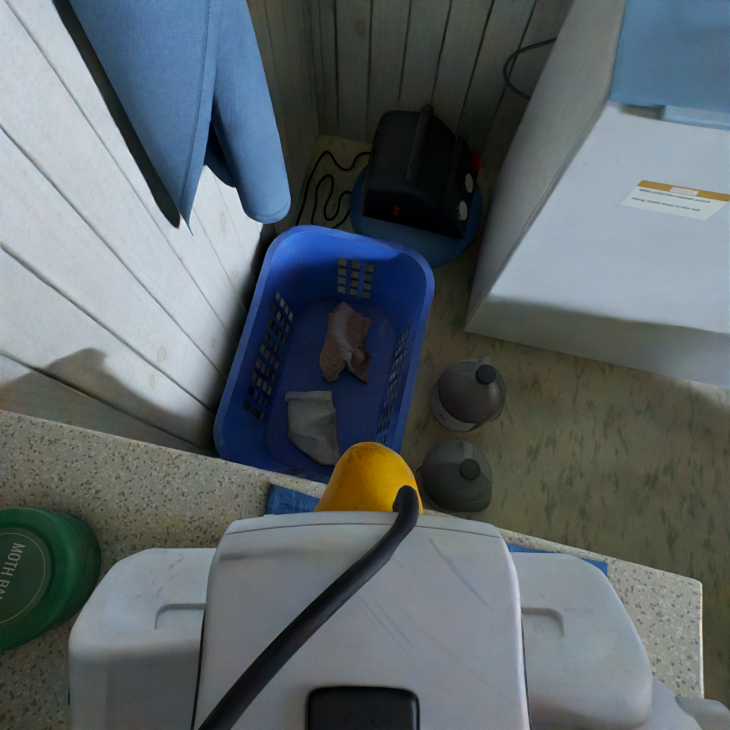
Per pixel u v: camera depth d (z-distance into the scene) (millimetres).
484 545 115
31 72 492
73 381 653
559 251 988
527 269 1071
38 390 592
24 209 514
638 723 175
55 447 478
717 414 1441
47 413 617
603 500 1378
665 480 1394
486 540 117
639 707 174
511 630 110
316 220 1571
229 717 91
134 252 723
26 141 500
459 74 1339
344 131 1617
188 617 201
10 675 433
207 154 740
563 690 172
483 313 1307
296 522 120
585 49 835
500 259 1127
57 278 581
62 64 527
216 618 110
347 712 107
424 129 1187
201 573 221
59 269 581
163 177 684
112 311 702
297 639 97
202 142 621
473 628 110
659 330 1192
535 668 177
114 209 656
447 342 1480
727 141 692
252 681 93
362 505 274
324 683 109
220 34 539
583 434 1420
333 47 1350
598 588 216
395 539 113
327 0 1239
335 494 281
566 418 1430
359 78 1420
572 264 1019
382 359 1460
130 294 738
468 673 109
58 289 592
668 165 744
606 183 800
